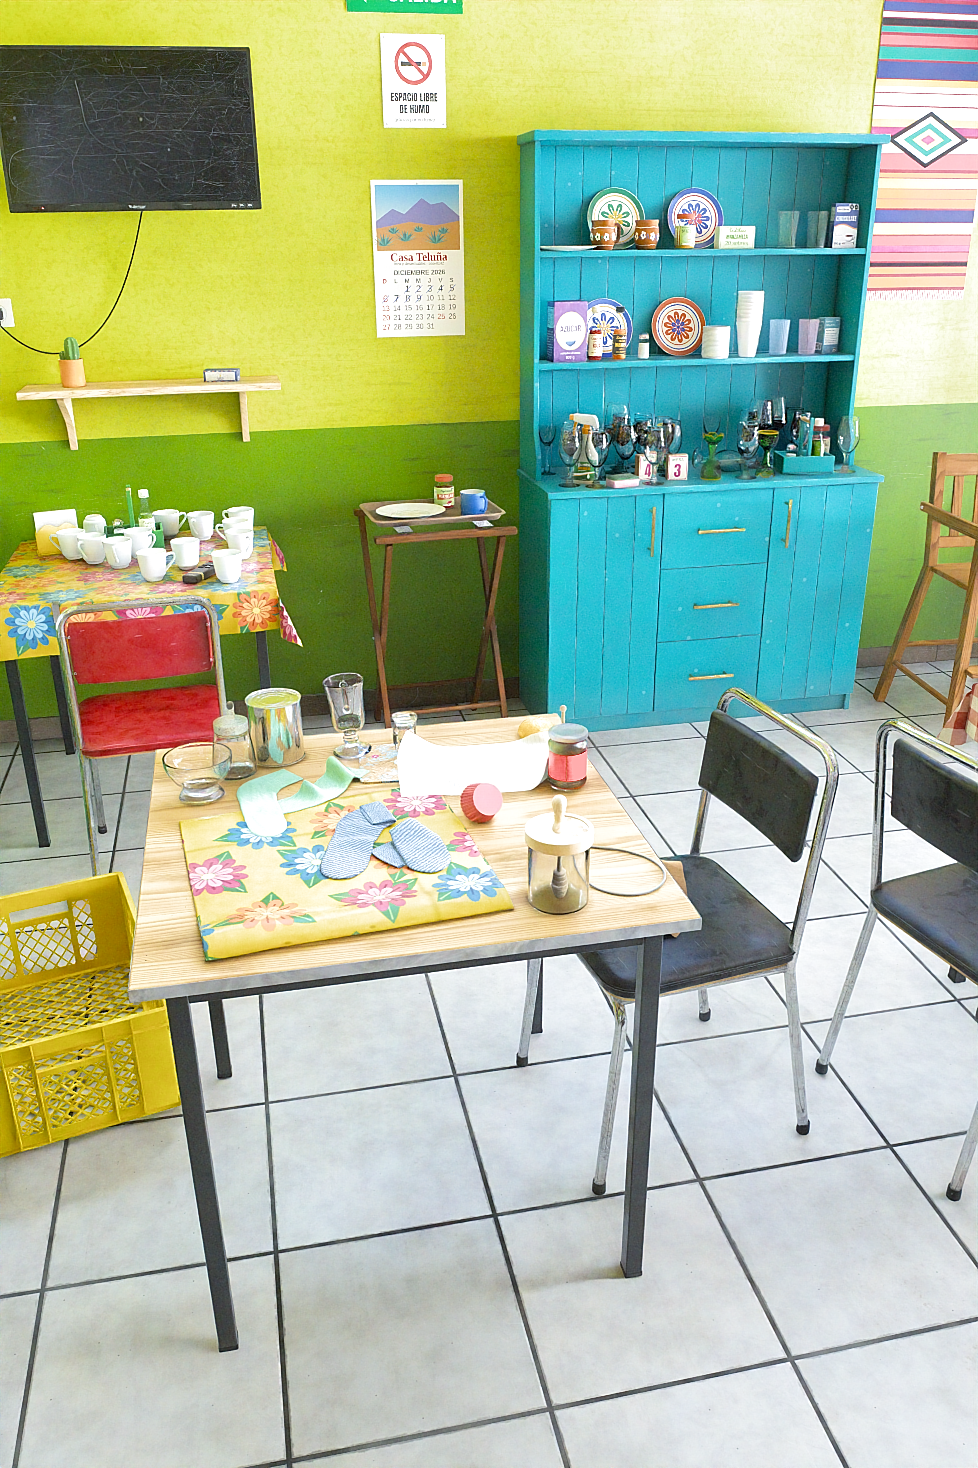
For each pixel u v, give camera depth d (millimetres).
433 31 3559
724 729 2268
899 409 4373
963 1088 2436
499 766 2149
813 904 3111
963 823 2026
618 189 3834
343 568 4173
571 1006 2713
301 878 1779
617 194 3840
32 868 3330
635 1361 1853
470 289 3885
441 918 1665
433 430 4045
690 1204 2155
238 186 3463
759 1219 2119
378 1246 2072
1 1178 2228
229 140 3410
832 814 3588
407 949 1606
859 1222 2109
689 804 3661
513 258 3874
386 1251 2062
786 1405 1778
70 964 2827
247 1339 1897
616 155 3795
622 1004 2056
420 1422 1760
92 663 2915
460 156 3716
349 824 1928
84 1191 2197
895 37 3838
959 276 4211
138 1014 2286
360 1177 2226
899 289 4185
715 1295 1967
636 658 4081
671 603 4025
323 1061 2541
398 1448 1722
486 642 4102
